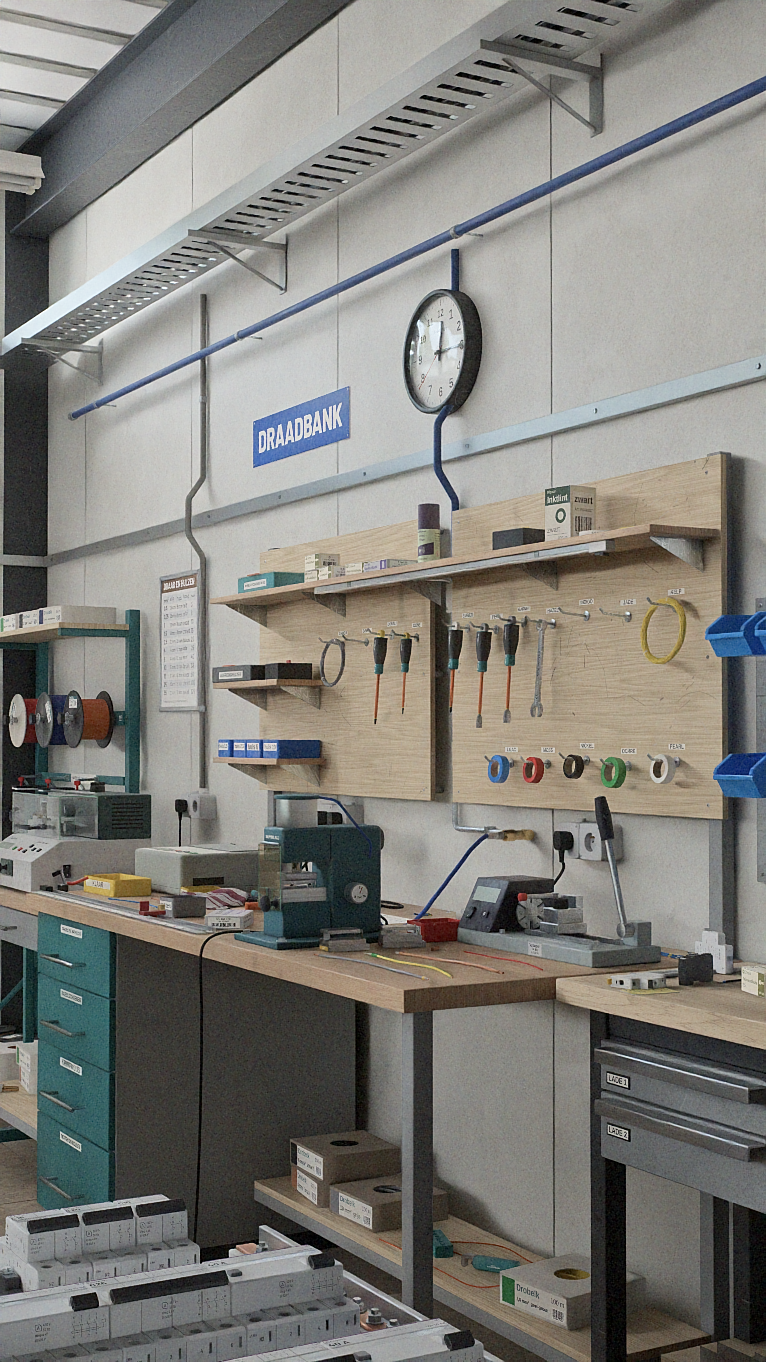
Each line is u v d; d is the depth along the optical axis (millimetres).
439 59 3663
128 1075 4111
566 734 3616
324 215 4724
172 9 5328
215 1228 4215
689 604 3273
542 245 3809
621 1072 2863
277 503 4909
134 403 5952
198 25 5257
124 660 6006
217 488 5330
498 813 3935
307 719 4659
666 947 3392
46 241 6767
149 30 5486
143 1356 911
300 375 4841
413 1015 2866
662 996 2758
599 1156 2930
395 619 4249
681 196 3392
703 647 3236
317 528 4738
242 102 5203
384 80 4440
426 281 4244
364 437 4511
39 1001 4541
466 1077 4040
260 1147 4280
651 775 3296
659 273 3449
